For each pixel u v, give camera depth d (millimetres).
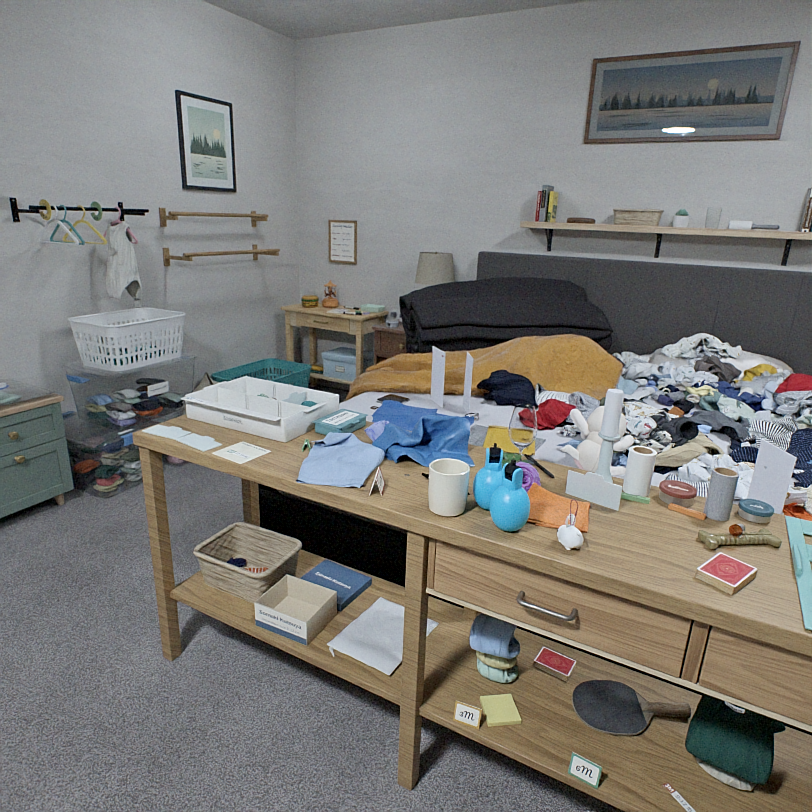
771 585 977
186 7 3197
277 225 4139
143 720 1546
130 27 2939
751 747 1131
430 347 2884
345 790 1379
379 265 4088
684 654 1026
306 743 1497
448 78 3530
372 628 1567
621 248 3306
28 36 2543
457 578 1165
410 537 1186
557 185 3385
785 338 2947
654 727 1294
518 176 3478
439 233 3812
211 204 3588
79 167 2837
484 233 3667
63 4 2644
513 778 1424
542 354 2524
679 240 3156
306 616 1602
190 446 1456
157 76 3117
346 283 4259
